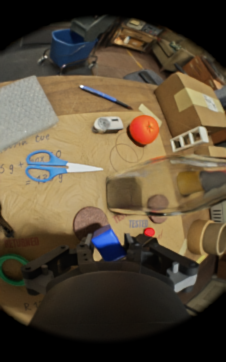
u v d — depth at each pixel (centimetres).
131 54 164.4
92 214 25.5
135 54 168.1
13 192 22.2
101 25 76.1
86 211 25.2
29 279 8.4
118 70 148.1
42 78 26.4
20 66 105.1
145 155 33.2
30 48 110.3
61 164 25.3
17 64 103.9
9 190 22.0
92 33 82.6
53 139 26.0
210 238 29.3
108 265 10.3
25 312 18.6
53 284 7.6
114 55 151.3
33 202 23.3
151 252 12.7
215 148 37.8
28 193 23.2
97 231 18.7
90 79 30.8
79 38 101.1
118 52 155.4
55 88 27.3
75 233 24.1
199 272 159.0
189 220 36.7
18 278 20.0
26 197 23.0
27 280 8.4
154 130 28.3
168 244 32.8
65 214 25.1
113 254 15.2
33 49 111.6
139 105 35.1
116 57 151.8
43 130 25.4
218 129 37.8
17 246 21.1
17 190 22.5
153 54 187.7
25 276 8.4
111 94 32.3
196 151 40.2
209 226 31.9
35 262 10.0
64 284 5.1
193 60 134.0
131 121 30.2
